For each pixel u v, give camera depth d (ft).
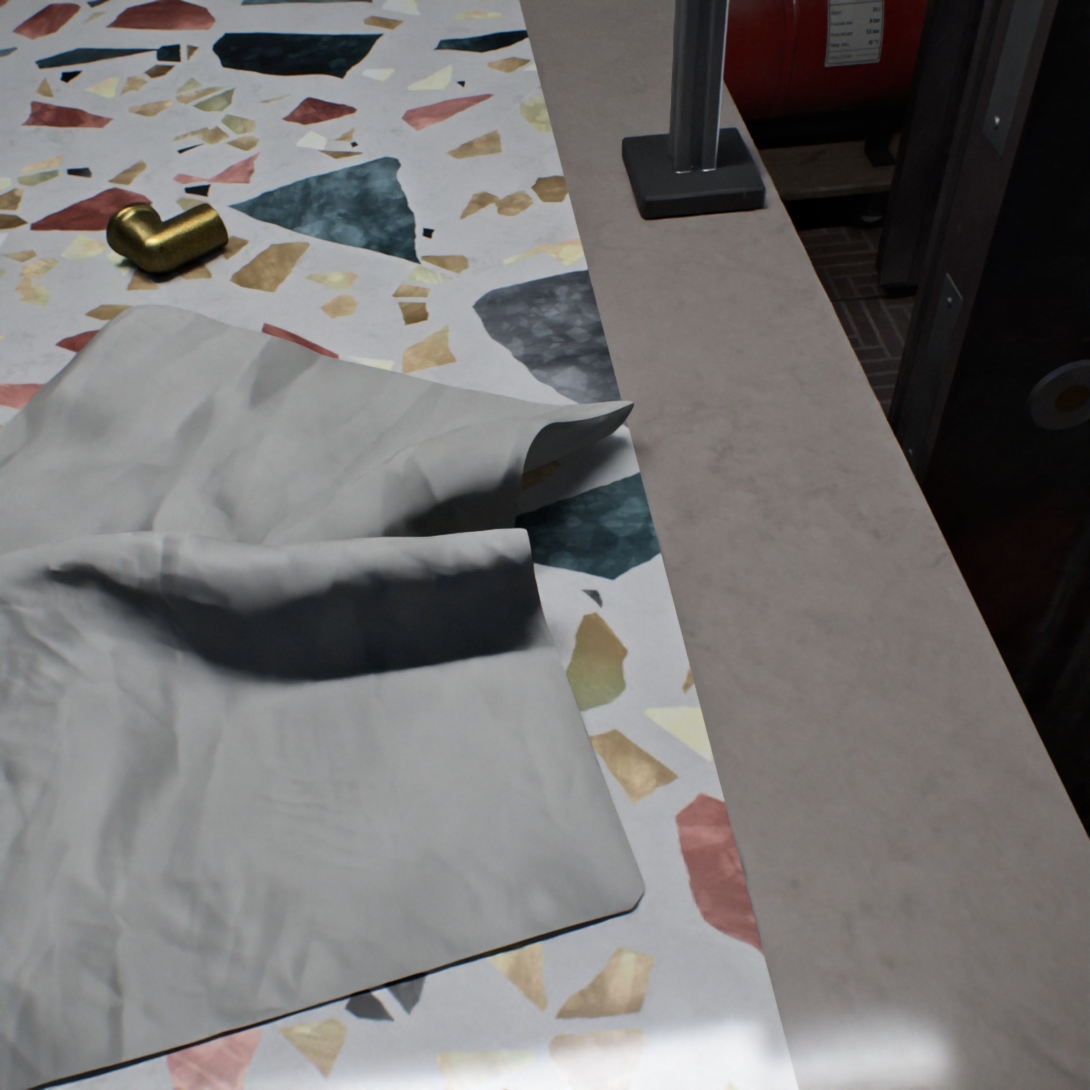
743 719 1.229
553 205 1.886
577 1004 1.024
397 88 2.164
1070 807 1.152
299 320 1.695
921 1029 1.012
